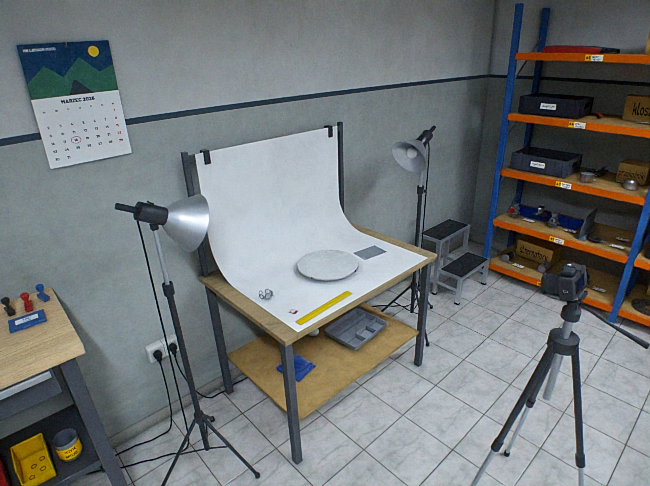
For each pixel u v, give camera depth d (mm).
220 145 1907
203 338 2168
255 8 1815
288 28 1961
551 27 2887
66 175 1506
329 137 2270
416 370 2422
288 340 1551
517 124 3302
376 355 2176
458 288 2962
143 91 1605
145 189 1729
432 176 3208
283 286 1899
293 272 2015
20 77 1318
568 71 2900
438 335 2708
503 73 3252
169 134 1729
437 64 2836
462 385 2296
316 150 2240
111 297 1763
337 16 2135
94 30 1424
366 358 2158
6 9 1235
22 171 1404
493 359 2476
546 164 2807
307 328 1609
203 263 1973
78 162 1508
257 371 2095
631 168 2621
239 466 1884
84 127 1487
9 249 1445
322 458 1911
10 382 1129
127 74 1545
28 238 1478
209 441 2014
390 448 1947
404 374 2396
